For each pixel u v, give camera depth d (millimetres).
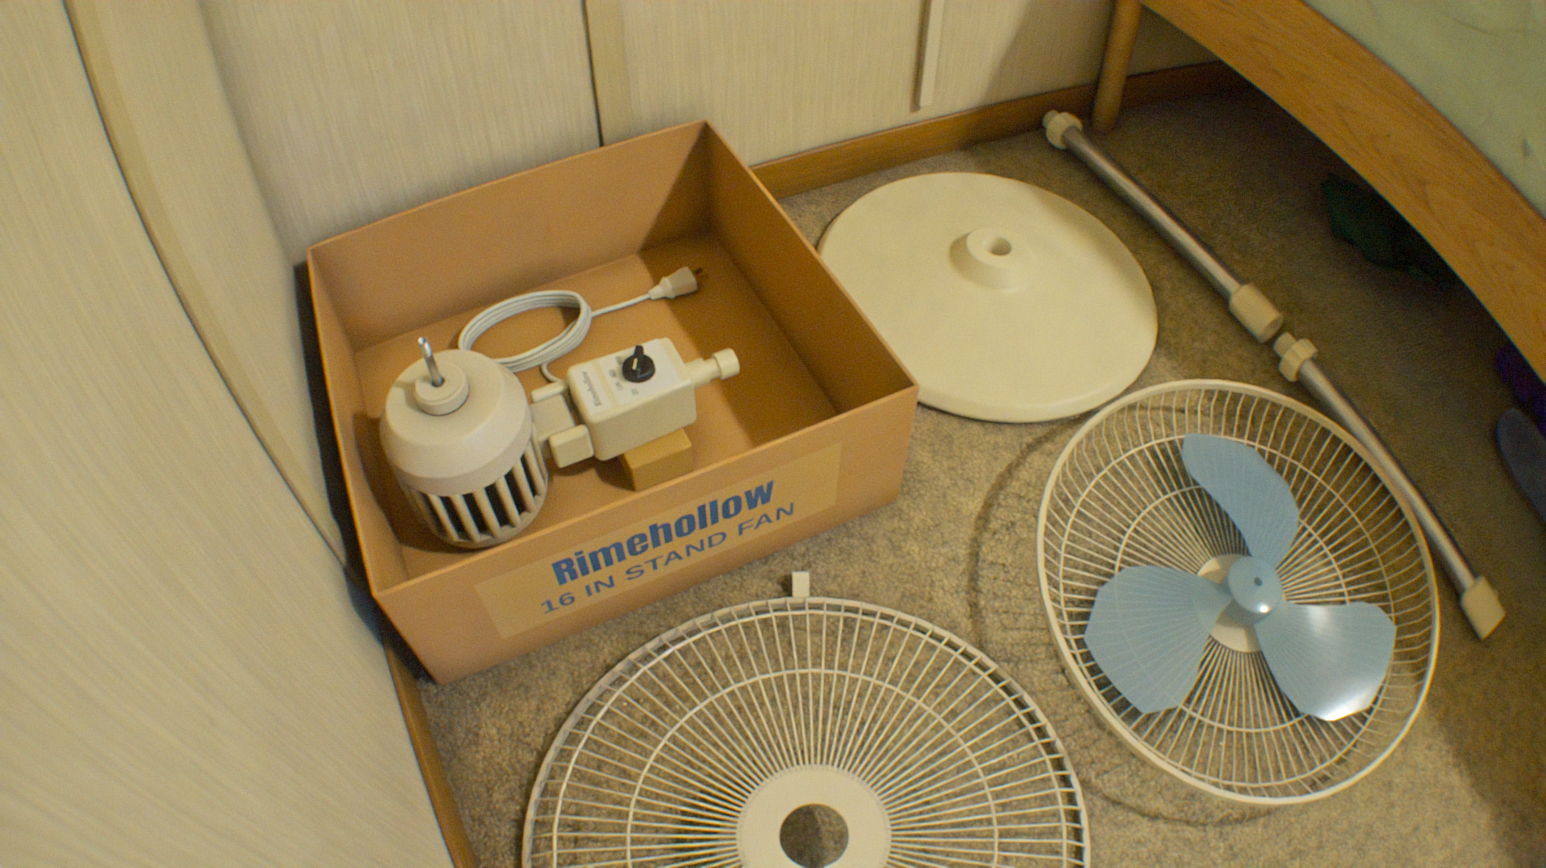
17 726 148
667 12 869
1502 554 782
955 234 1024
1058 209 1080
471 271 960
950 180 1114
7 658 156
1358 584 777
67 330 262
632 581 741
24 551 187
